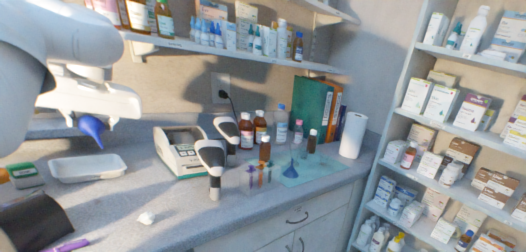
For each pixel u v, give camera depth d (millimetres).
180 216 652
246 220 725
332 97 1269
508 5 955
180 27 886
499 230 1235
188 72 971
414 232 1198
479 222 1203
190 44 770
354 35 1366
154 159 857
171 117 981
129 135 903
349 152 1284
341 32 1404
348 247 1495
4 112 278
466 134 928
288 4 1152
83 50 433
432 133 1198
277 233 923
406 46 1229
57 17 395
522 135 887
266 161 1038
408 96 1043
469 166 1221
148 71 875
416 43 928
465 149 1137
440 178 1077
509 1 950
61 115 746
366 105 1459
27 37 301
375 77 1373
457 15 1057
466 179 1228
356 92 1470
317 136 1346
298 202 890
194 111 1057
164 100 954
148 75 881
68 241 515
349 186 1210
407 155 1114
